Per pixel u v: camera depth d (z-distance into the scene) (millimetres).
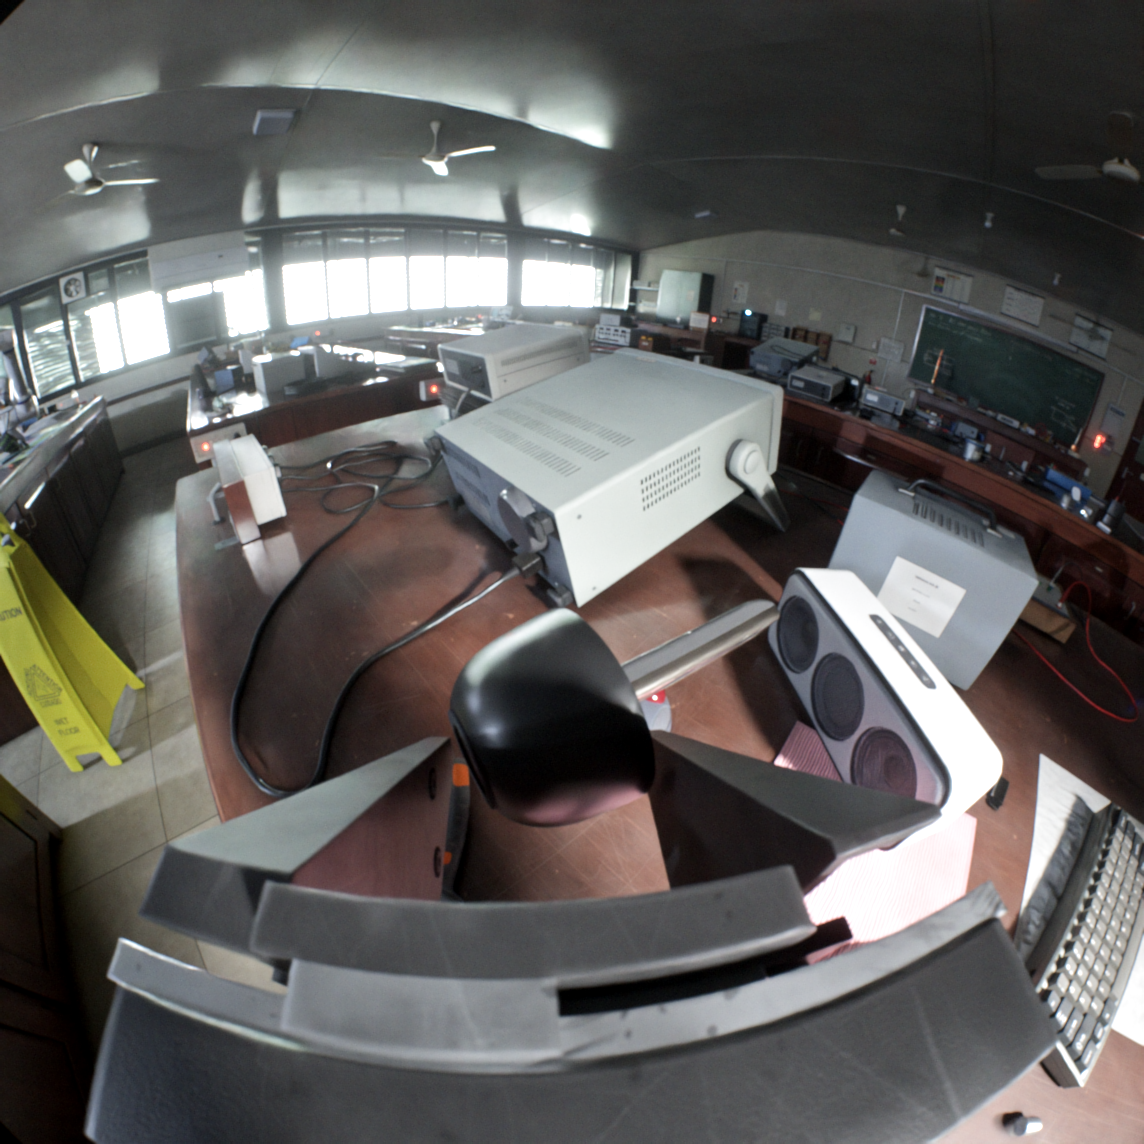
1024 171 1384
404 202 4159
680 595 568
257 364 1577
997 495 1443
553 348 794
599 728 104
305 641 448
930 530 401
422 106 2246
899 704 281
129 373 3226
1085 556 1189
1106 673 442
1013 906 212
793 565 649
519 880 273
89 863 671
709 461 533
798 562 658
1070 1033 88
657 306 7977
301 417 1521
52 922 425
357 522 675
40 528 1213
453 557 608
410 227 4887
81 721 863
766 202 4560
